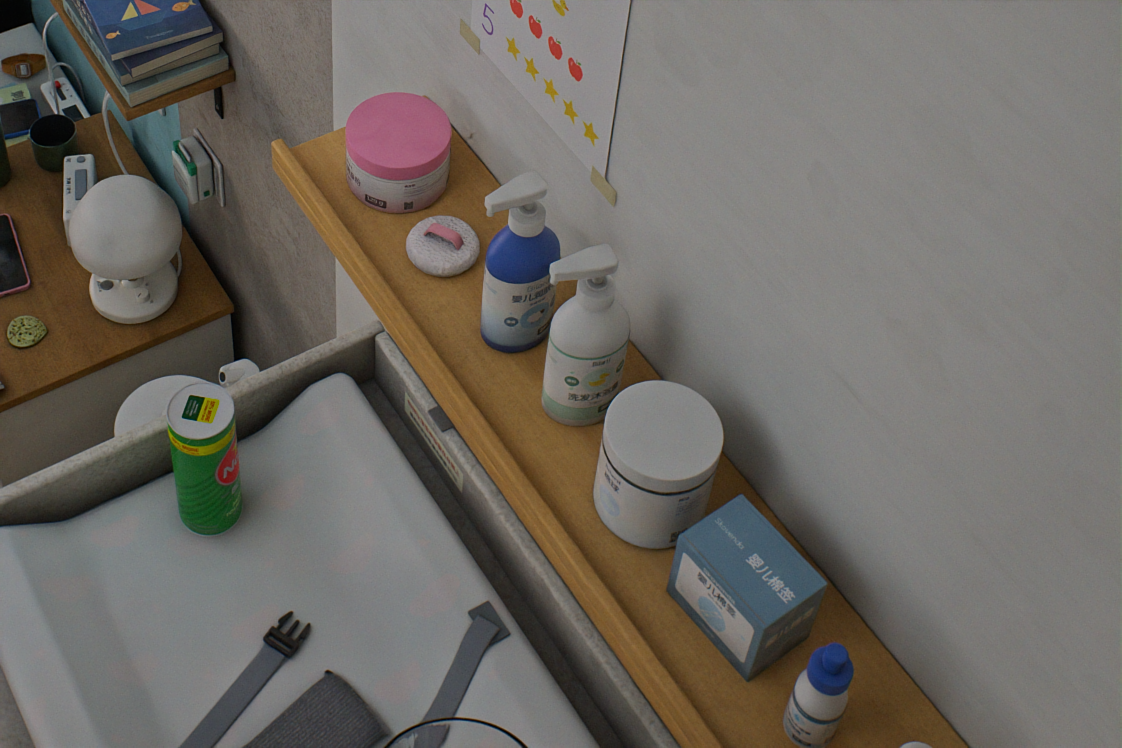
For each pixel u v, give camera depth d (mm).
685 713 1134
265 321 2401
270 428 1828
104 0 2104
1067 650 1010
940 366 1027
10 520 1728
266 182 2165
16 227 2551
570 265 1212
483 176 1518
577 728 1551
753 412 1249
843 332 1108
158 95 2082
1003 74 892
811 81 1046
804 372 1167
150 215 2316
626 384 1353
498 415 1330
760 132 1116
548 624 1676
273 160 1534
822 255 1099
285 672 1632
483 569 1746
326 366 1854
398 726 1594
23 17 3133
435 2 1509
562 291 1422
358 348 1865
